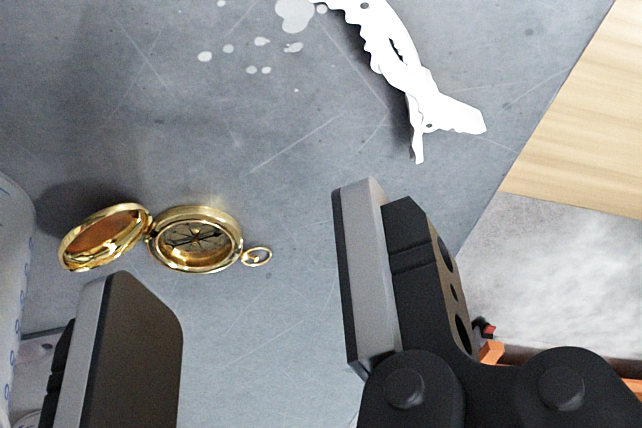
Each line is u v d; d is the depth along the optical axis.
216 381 0.489
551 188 0.468
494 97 0.352
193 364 0.475
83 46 0.318
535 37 0.332
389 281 0.119
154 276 0.417
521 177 0.460
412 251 0.123
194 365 0.476
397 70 0.316
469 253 1.836
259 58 0.329
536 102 0.356
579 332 2.091
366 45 0.309
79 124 0.345
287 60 0.330
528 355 2.147
